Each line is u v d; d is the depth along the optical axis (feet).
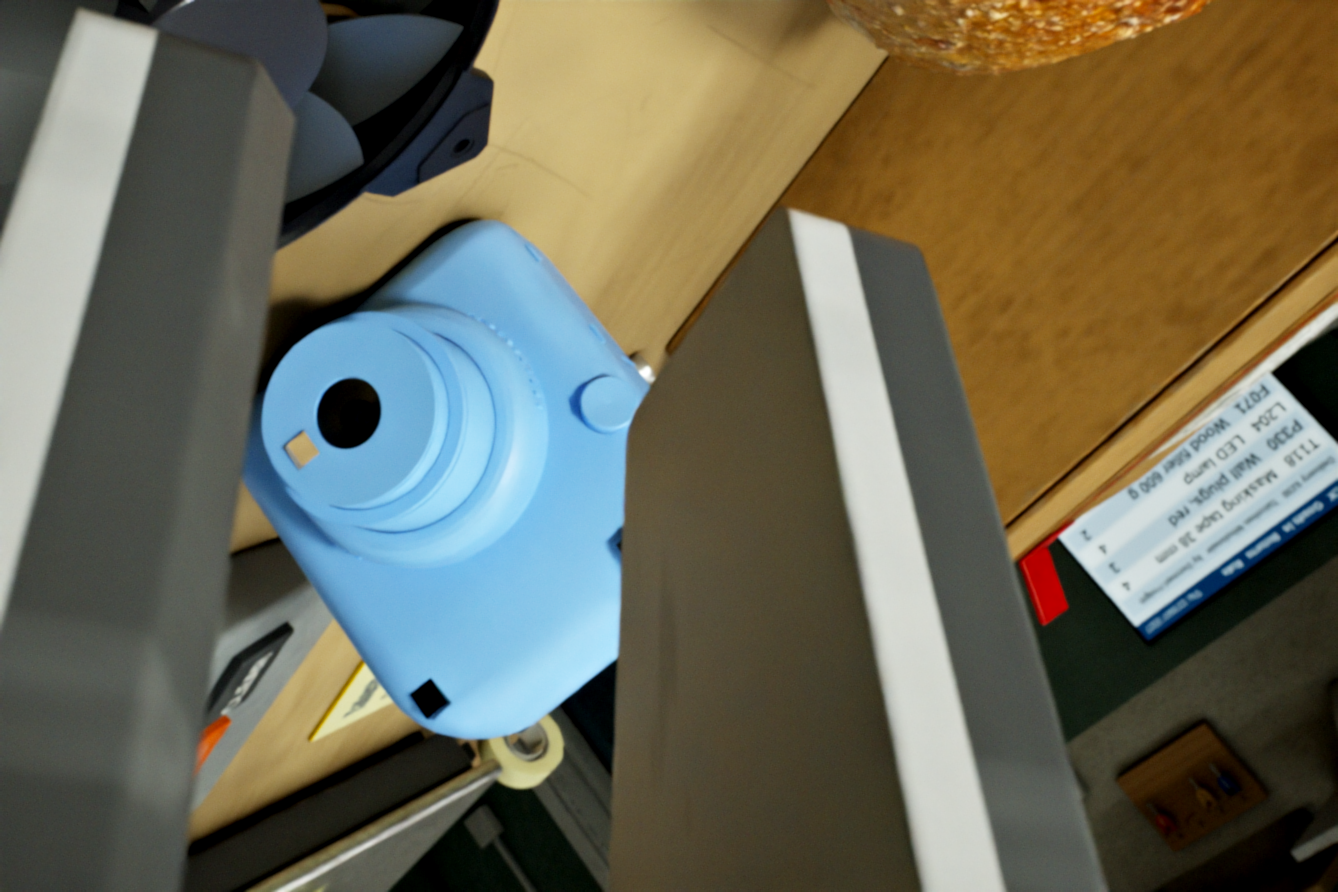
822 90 1.614
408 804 2.759
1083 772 9.050
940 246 1.662
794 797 0.184
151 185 0.176
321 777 2.771
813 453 0.199
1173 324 1.509
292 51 0.884
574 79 1.269
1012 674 0.179
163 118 0.184
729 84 1.461
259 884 2.510
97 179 0.173
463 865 13.246
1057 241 1.568
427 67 1.007
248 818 2.680
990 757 0.169
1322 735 8.064
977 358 1.669
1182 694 8.523
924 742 0.166
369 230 1.263
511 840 12.730
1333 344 7.558
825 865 0.173
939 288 1.677
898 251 0.229
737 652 0.209
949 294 1.671
